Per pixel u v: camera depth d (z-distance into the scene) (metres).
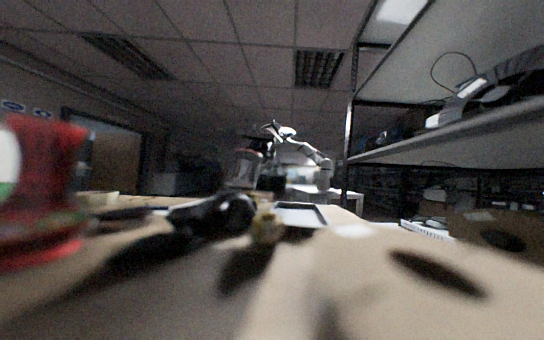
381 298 0.071
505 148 0.316
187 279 0.131
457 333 0.056
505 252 0.282
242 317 0.098
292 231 0.252
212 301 0.110
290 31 1.162
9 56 1.441
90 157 2.873
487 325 0.060
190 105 2.543
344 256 0.109
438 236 0.475
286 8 1.005
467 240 0.341
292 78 1.711
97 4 1.041
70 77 1.840
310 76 1.737
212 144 5.284
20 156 0.135
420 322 0.060
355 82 0.689
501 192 1.323
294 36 1.200
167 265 0.149
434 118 0.476
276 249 0.194
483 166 0.608
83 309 0.098
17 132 0.131
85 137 0.166
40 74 1.605
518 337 0.056
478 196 0.404
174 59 1.516
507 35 0.355
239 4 0.996
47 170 0.144
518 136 0.240
